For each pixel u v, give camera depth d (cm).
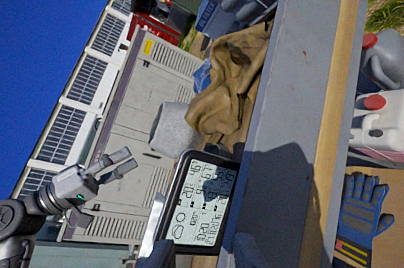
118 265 397.6
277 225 15.5
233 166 24.9
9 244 28.8
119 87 163.0
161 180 176.0
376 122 53.7
